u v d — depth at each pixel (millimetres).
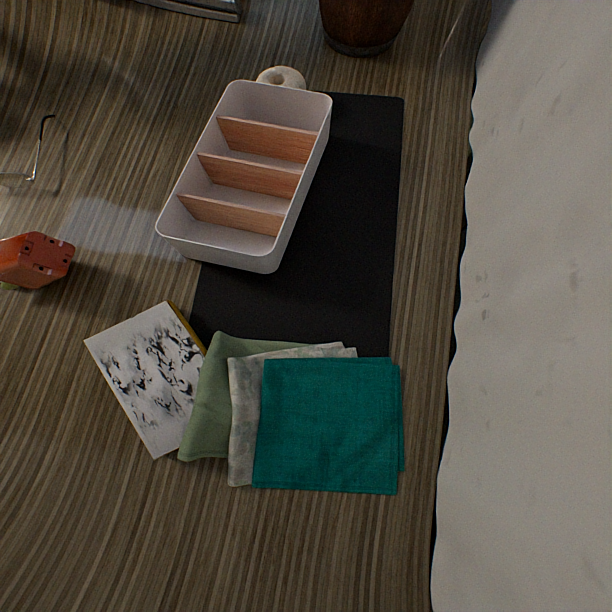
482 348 409
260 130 500
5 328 486
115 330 458
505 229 401
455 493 385
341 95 594
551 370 274
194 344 450
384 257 516
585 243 274
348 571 413
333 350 469
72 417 456
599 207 264
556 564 245
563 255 298
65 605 408
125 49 620
